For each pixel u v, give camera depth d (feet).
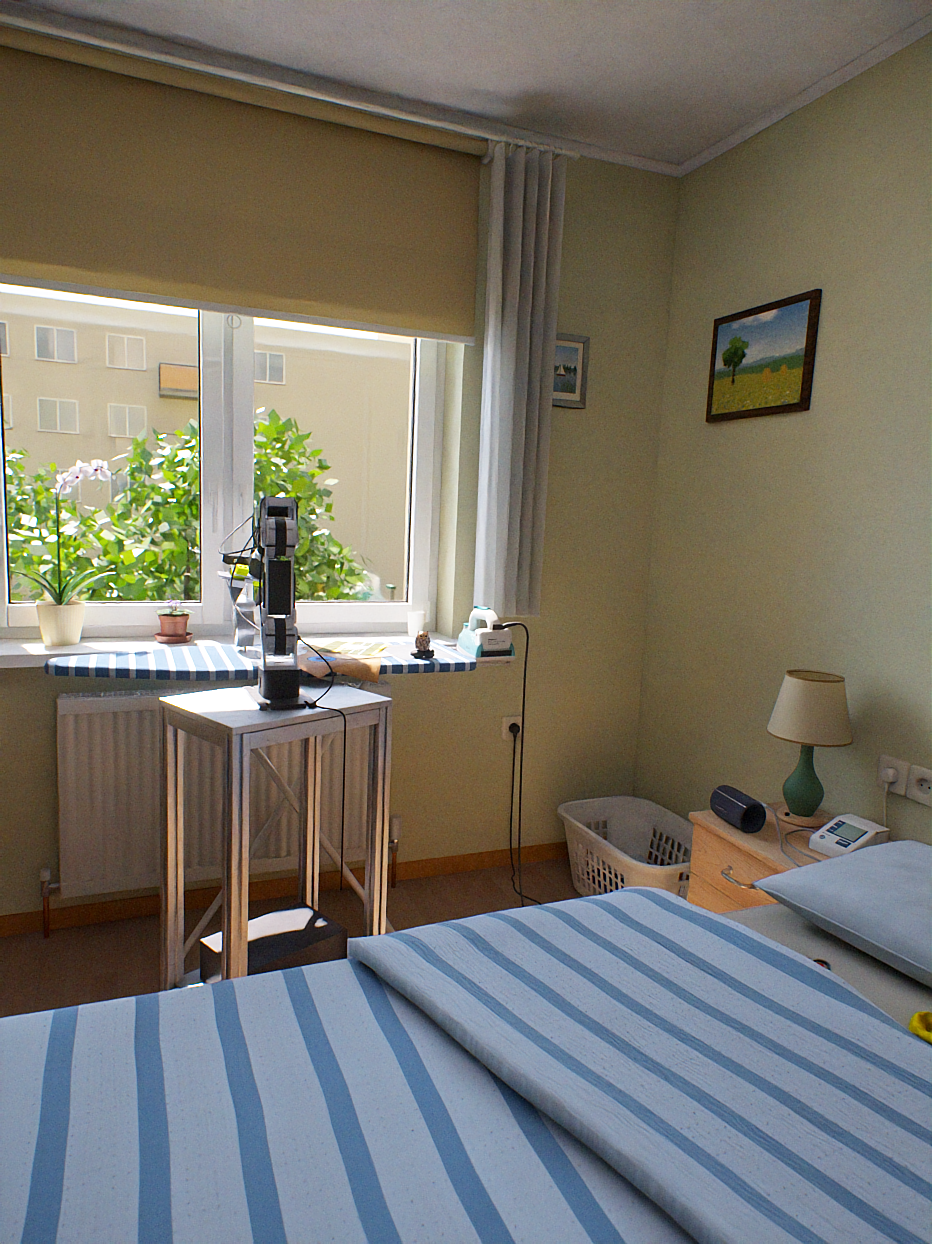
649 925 4.856
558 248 8.399
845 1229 2.853
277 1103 3.455
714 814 7.380
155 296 7.610
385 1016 4.062
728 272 8.807
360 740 8.759
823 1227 2.854
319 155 8.019
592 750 10.265
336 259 8.200
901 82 6.872
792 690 7.067
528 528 8.629
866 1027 3.948
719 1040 3.826
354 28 7.033
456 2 6.615
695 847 7.386
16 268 7.210
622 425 9.747
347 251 8.232
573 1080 3.473
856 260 7.287
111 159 7.369
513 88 7.893
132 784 7.935
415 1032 3.949
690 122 8.425
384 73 7.727
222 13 6.918
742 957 4.531
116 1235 2.828
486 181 8.705
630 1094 3.432
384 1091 3.548
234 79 7.680
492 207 8.440
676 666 9.715
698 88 7.765
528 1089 3.455
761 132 8.346
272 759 8.414
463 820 9.724
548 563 9.647
